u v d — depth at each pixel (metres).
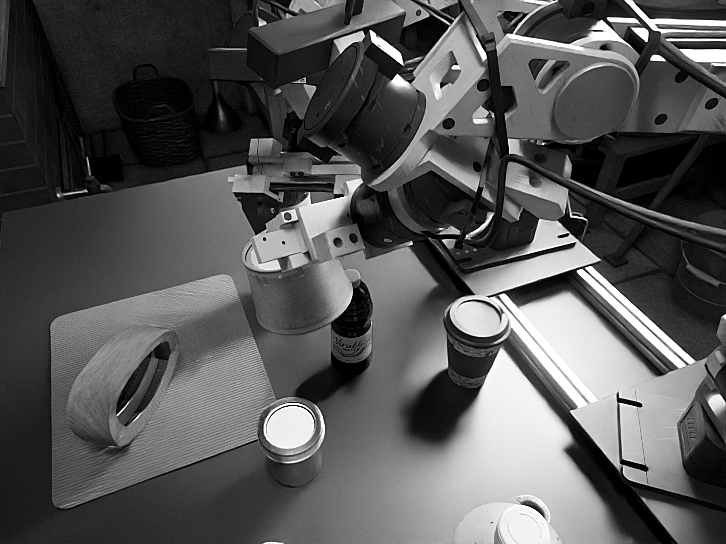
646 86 0.301
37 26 2.187
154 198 1.078
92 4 2.391
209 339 0.814
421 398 0.745
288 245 0.419
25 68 1.646
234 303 0.869
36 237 0.988
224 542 0.609
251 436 0.699
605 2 0.303
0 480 0.661
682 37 0.281
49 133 1.713
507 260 0.888
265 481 0.659
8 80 1.368
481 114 0.344
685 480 0.617
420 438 0.702
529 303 0.878
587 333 0.833
